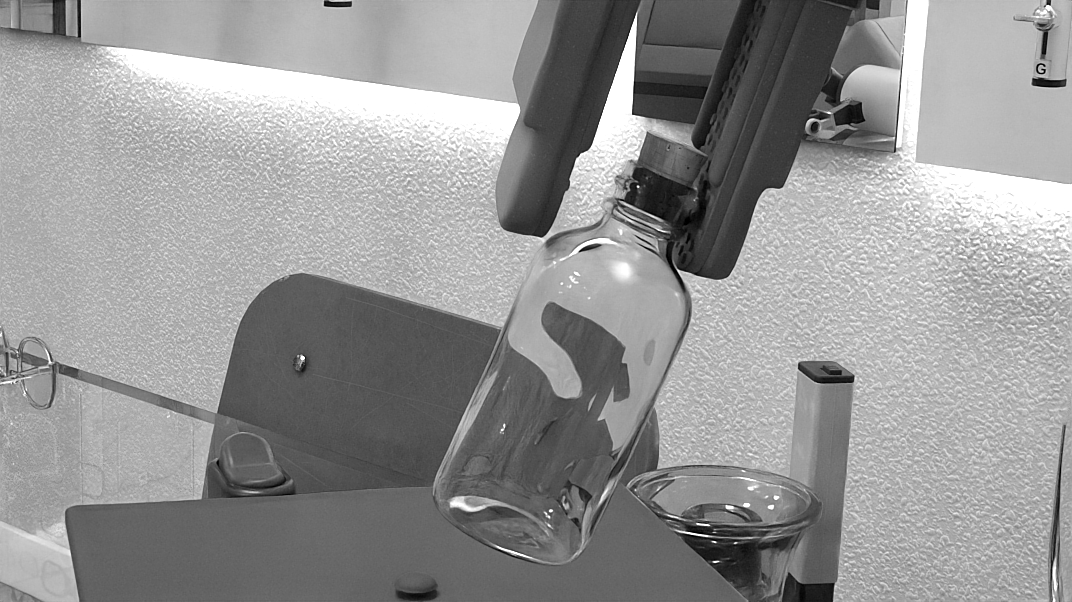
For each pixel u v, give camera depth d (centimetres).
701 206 43.9
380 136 229.1
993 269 178.7
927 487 186.9
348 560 73.9
